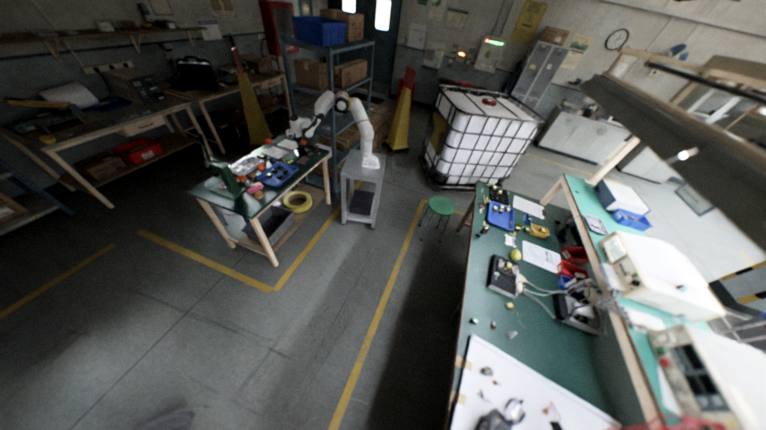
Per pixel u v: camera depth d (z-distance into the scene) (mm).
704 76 1247
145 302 1729
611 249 1240
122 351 1499
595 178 1833
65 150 2235
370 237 2521
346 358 1680
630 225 1501
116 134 2557
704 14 3282
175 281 1875
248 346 1637
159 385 1411
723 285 2657
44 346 1449
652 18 3484
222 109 3655
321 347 1706
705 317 989
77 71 2129
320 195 2584
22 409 1243
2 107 1824
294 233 2406
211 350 1584
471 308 1308
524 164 4341
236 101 3837
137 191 2486
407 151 3874
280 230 2064
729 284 2609
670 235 3435
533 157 4632
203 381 1460
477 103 2790
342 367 1637
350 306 1957
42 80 1961
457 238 2705
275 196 1695
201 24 2944
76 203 2257
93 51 2177
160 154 2684
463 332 1205
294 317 1826
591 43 3913
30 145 1709
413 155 3923
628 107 1031
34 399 1278
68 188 2298
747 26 3218
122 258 1939
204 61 2620
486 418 883
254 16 3582
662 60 1266
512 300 1383
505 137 2679
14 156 1962
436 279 2271
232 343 1634
